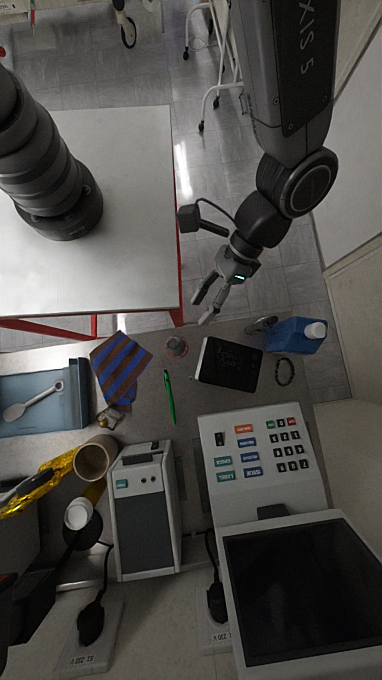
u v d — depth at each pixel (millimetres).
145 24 1753
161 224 532
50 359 531
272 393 518
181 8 1769
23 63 1719
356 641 237
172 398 512
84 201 491
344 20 1081
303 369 524
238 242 251
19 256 525
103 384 506
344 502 548
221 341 483
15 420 495
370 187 1074
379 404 1214
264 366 525
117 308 509
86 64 1714
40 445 508
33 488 386
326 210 1391
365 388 1296
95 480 436
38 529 479
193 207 230
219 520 434
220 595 343
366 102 1031
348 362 1401
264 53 125
